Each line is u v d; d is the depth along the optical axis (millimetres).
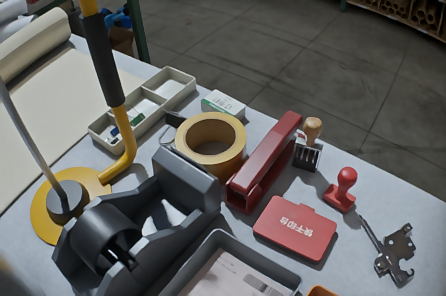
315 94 1771
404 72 1906
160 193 449
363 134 1563
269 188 472
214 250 407
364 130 1580
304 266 390
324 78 1865
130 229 365
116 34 1710
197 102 601
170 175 409
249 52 2063
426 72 1913
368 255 391
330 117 1649
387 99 1732
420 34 2266
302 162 476
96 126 552
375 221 424
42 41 703
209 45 2137
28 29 680
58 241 338
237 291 369
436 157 1437
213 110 558
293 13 2428
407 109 1674
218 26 2309
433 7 2078
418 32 2287
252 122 562
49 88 652
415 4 2289
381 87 1804
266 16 2397
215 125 512
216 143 533
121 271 307
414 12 2118
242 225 434
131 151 488
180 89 622
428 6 2159
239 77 1891
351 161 497
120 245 367
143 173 498
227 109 551
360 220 427
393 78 1862
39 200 461
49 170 399
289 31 2235
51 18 715
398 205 437
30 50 683
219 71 1937
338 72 1902
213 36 2215
